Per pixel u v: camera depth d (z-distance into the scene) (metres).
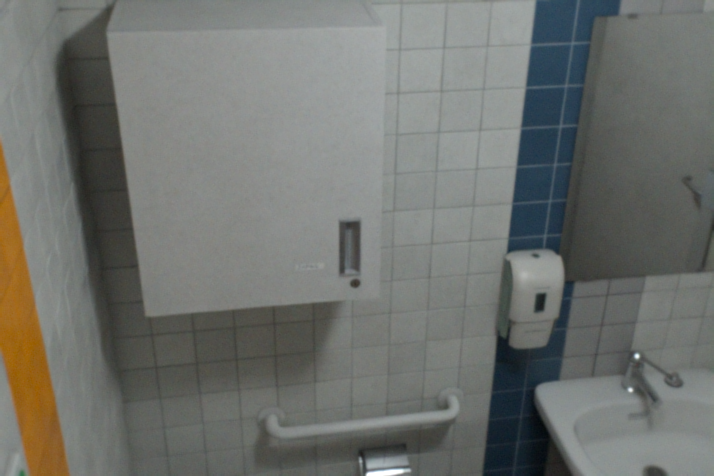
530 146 1.996
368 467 2.310
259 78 1.540
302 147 1.621
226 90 1.540
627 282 2.250
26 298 1.241
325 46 1.533
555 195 2.076
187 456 2.266
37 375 1.277
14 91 1.260
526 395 2.383
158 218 1.640
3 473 1.076
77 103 1.755
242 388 2.190
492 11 1.819
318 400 2.256
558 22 1.859
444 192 2.015
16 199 1.223
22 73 1.321
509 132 1.968
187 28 1.495
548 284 2.070
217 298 1.752
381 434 2.355
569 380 2.379
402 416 2.237
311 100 1.579
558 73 1.918
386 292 2.126
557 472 2.557
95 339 1.798
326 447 2.341
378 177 1.683
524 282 2.061
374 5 1.766
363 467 2.404
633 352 2.301
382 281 2.109
